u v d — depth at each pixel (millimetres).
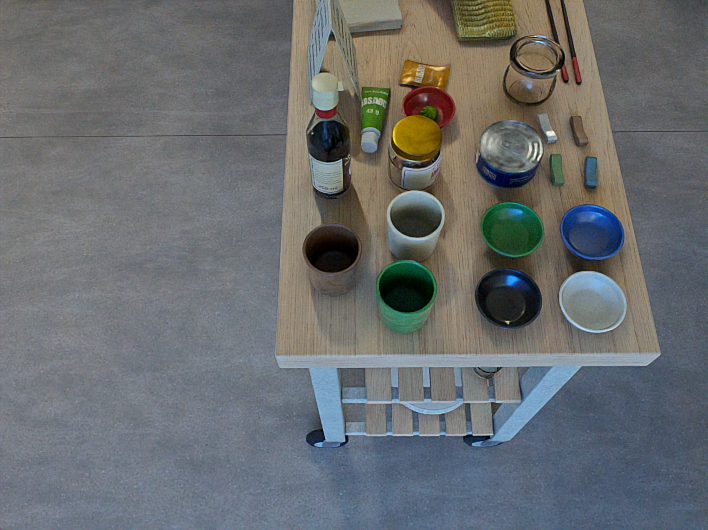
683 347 1708
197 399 1657
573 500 1543
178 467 1583
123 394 1664
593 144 923
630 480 1562
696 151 1984
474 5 1015
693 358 1695
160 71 2142
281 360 796
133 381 1679
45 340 1731
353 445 1603
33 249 1852
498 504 1540
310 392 1663
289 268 840
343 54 881
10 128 2043
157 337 1732
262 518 1531
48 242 1862
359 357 789
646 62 2142
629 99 2074
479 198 885
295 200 886
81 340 1730
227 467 1583
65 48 2190
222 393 1664
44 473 1580
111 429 1625
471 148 921
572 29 1020
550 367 1014
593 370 1683
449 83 974
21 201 1923
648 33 2199
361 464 1583
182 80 2124
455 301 818
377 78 980
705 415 1629
